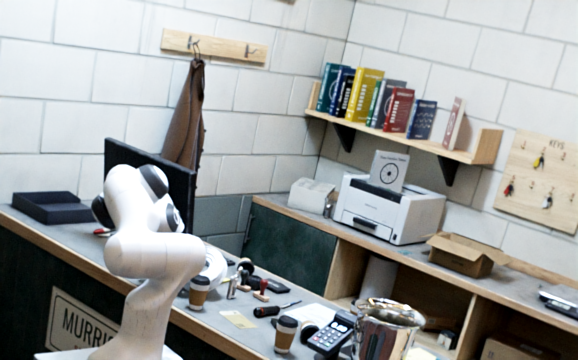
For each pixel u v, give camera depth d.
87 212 3.257
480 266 3.792
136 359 1.933
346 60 4.631
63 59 3.255
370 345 2.245
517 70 4.005
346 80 4.360
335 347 2.370
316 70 4.511
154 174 2.131
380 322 2.200
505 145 4.091
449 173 4.224
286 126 4.495
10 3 2.994
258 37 4.060
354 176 4.238
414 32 4.337
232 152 4.236
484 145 3.978
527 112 3.999
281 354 2.434
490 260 3.875
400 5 4.369
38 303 3.162
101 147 3.566
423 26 4.299
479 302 3.778
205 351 2.597
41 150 3.335
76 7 3.210
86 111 3.433
